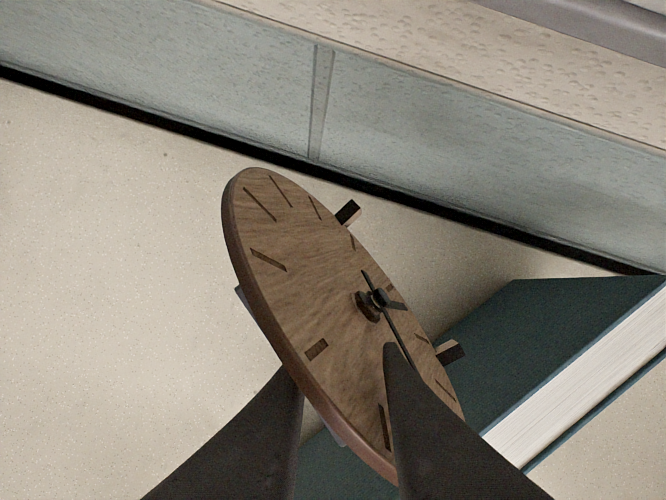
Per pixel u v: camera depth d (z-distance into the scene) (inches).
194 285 15.64
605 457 16.27
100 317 15.36
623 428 16.38
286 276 4.80
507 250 16.48
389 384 4.39
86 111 15.74
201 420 15.39
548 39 6.50
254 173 5.98
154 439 15.25
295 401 4.05
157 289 15.55
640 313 9.21
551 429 8.91
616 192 11.03
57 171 15.55
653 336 9.16
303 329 4.37
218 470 3.18
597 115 8.03
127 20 9.83
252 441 3.47
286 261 5.05
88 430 15.12
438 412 3.79
